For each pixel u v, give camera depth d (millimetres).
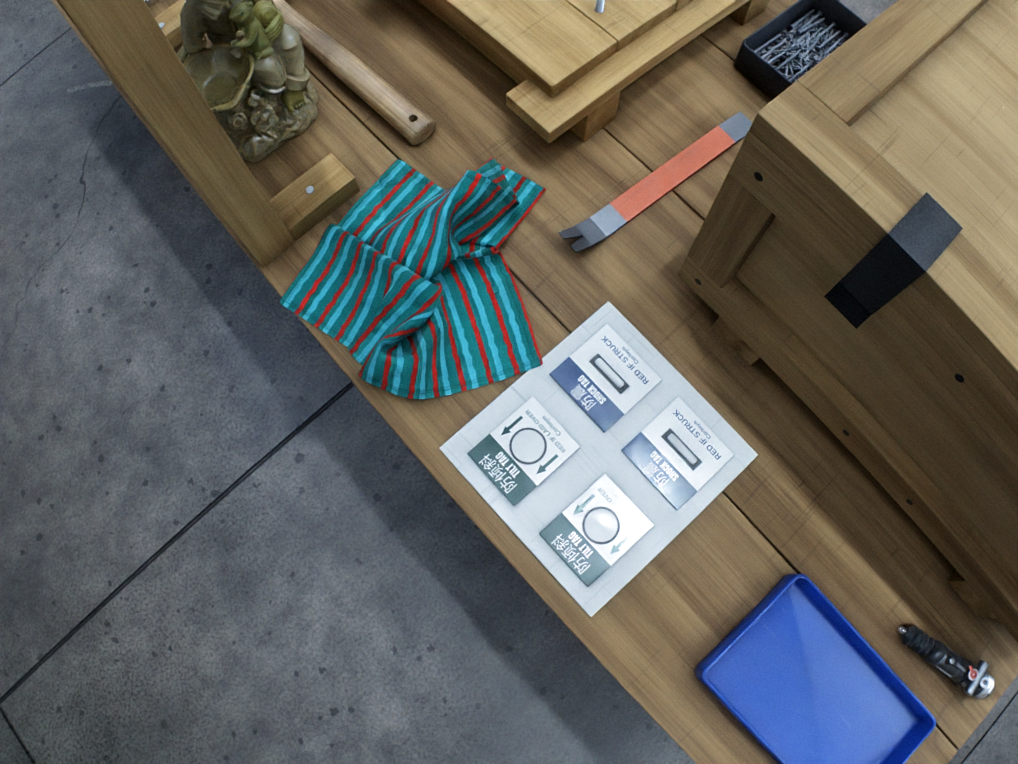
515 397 610
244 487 1214
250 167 677
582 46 615
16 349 1286
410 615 1157
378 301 622
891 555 575
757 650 554
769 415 608
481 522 587
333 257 642
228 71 580
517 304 634
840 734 533
